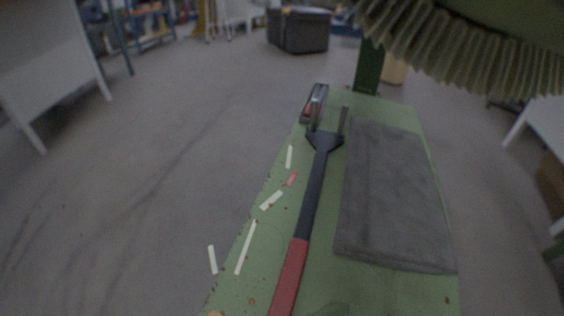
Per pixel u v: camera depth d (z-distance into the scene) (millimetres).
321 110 664
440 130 789
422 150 514
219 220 495
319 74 1198
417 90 1112
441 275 277
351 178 443
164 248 432
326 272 307
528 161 635
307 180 451
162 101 994
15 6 337
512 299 268
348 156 502
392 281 285
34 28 475
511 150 698
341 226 364
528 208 446
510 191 513
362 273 301
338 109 677
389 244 327
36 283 293
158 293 354
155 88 1146
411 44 129
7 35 358
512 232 397
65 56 699
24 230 395
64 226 438
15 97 491
